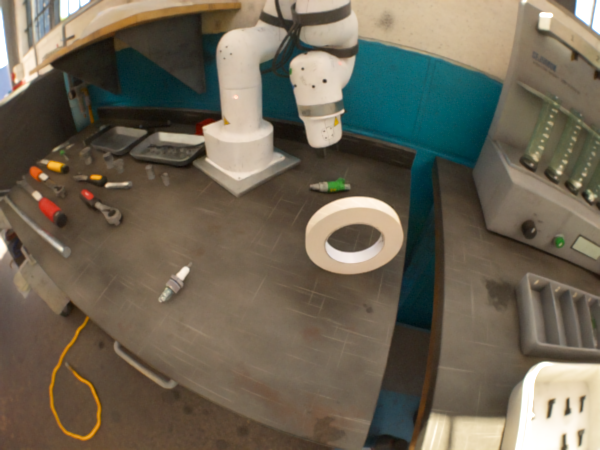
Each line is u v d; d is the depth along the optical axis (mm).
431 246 659
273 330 325
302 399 264
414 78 505
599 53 129
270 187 532
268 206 491
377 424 725
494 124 415
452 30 393
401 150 587
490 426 180
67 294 319
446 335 271
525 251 370
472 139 539
